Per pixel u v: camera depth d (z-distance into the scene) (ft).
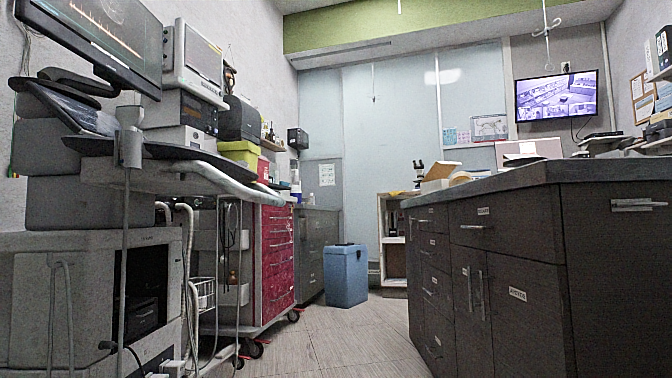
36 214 2.817
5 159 3.868
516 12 10.105
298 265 8.526
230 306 6.267
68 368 2.318
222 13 8.469
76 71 4.733
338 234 12.413
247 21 9.738
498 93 11.411
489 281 3.048
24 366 2.333
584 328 2.058
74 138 2.237
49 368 2.237
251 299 6.182
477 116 11.535
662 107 8.167
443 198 4.152
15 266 2.405
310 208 9.154
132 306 2.883
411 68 12.349
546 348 2.228
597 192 2.139
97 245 2.452
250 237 6.299
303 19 12.175
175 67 4.898
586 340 2.051
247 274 6.246
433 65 12.127
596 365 2.036
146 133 5.050
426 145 11.949
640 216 2.121
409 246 6.445
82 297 2.350
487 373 3.141
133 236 2.854
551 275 2.155
